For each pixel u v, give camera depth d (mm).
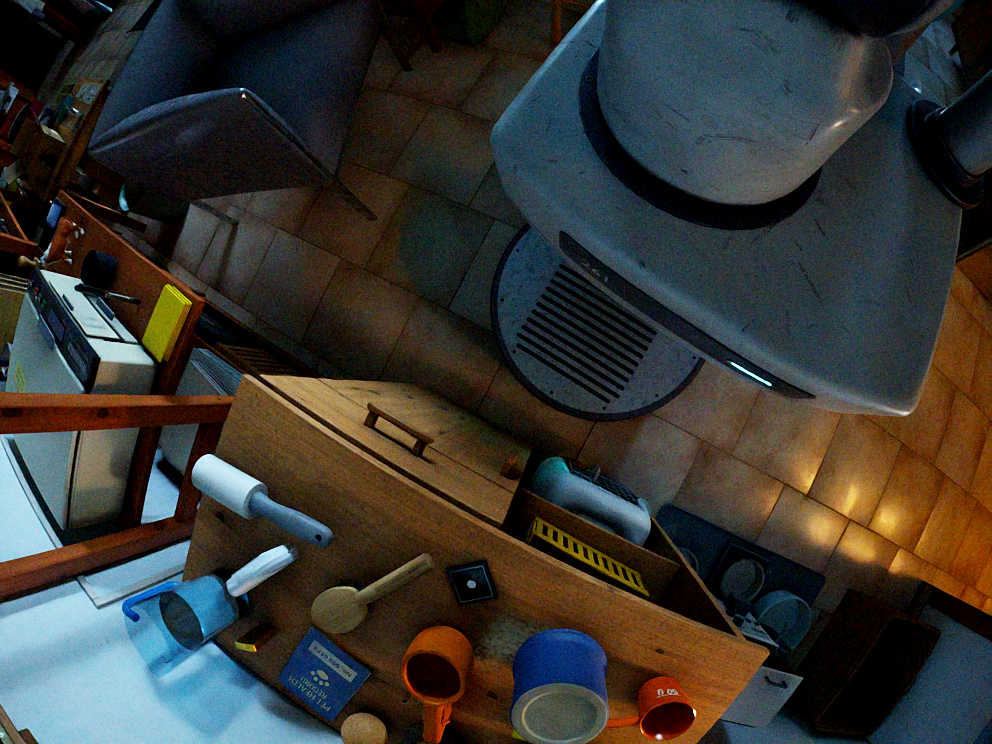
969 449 995
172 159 815
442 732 389
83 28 1868
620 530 834
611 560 729
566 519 762
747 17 98
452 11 1366
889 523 1042
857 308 180
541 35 1309
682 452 1167
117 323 547
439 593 454
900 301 176
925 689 669
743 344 193
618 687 419
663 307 216
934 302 172
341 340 1321
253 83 880
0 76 1389
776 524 1110
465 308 1275
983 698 381
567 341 980
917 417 1051
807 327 184
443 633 418
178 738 298
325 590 446
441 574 455
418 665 423
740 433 1148
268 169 923
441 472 544
